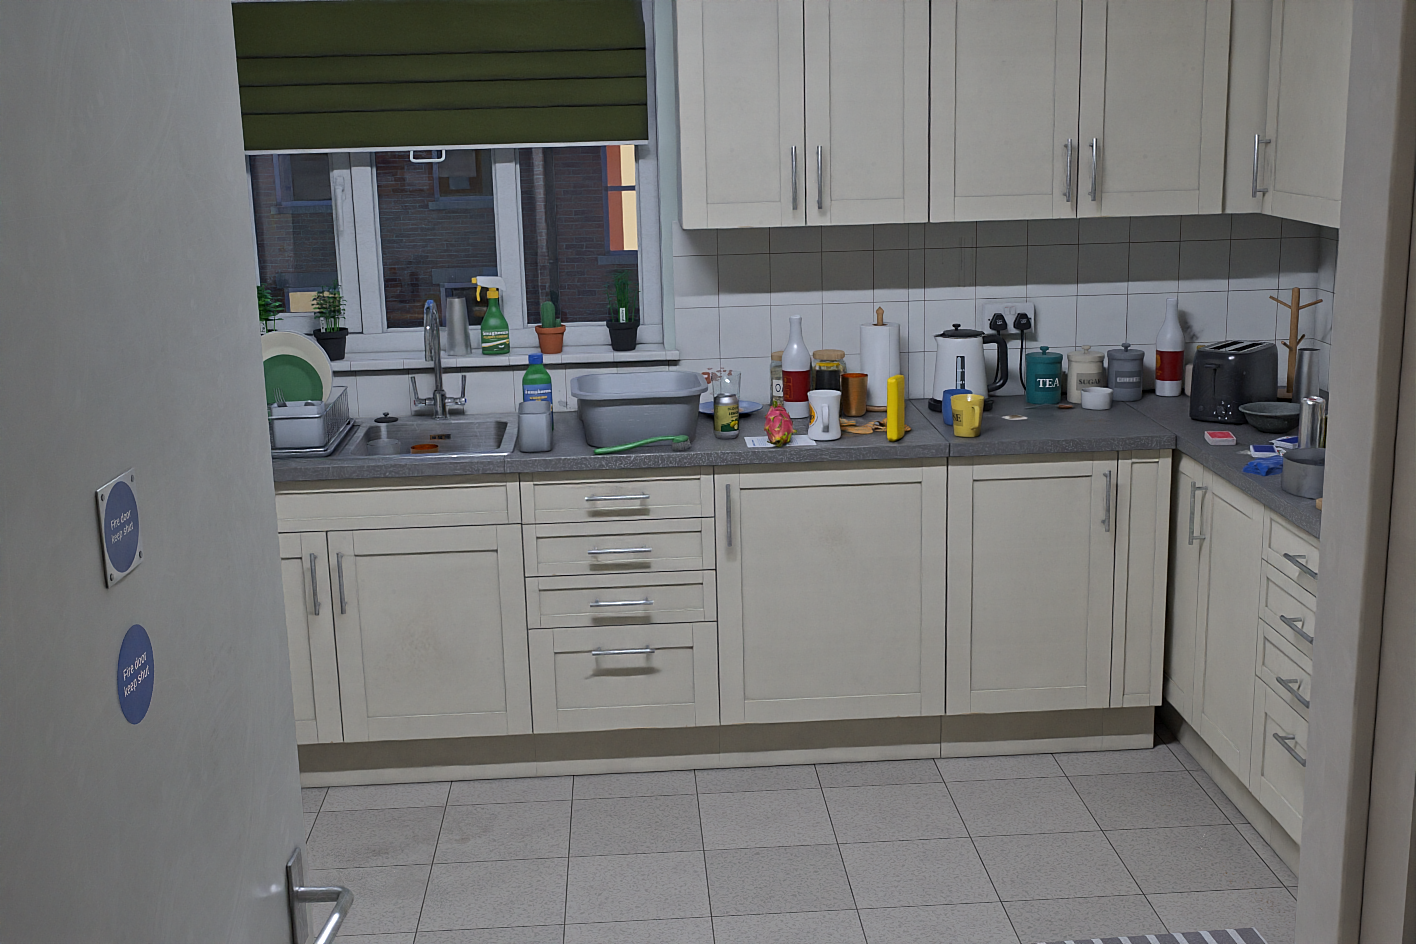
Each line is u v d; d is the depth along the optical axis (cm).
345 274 478.4
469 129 459.4
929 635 436.3
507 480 419.6
